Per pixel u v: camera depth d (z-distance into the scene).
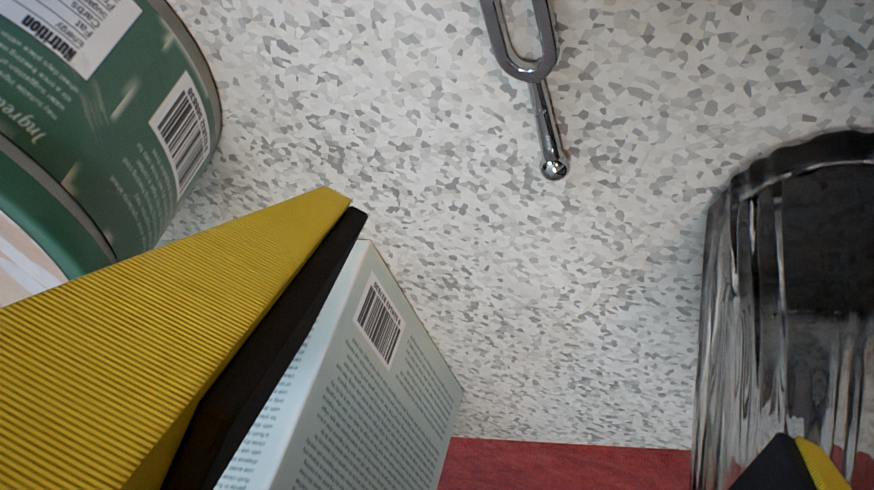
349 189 0.258
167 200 0.225
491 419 0.376
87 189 0.188
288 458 0.234
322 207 0.062
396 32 0.199
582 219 0.237
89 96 0.189
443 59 0.201
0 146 0.170
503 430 0.382
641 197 0.222
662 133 0.200
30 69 0.179
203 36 0.220
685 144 0.201
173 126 0.216
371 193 0.257
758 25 0.168
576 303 0.274
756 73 0.178
